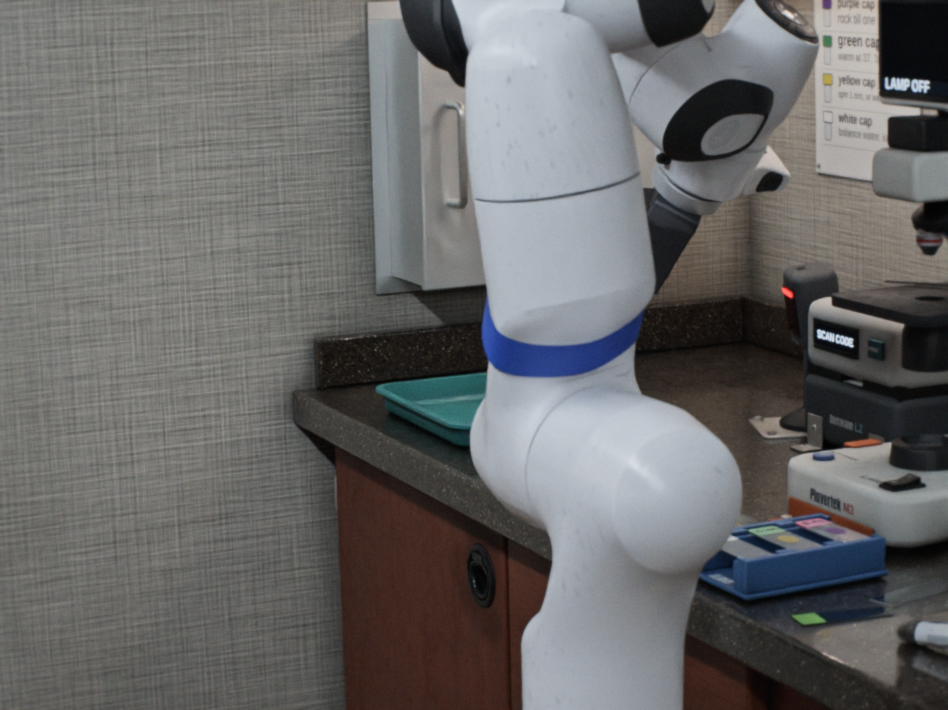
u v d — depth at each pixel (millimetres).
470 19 1474
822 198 2685
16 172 2452
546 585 2109
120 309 2525
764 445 2274
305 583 2669
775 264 2798
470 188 2558
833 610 1713
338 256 2624
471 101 1436
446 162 2541
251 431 2612
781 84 1899
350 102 2602
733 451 2251
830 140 2650
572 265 1425
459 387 2525
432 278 2555
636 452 1399
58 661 2555
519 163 1415
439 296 2685
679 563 1414
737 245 2845
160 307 2544
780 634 1662
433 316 2686
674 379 2622
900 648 1615
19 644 2532
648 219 1999
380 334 2640
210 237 2556
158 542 2585
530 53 1406
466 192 2514
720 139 1869
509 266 1441
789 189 2751
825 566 1767
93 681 2576
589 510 1419
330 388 2622
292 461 2639
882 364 2135
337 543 2678
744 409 2447
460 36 1480
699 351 2792
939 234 1914
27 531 2517
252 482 2622
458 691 2332
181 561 2600
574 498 1431
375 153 2620
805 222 2725
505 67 1410
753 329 2823
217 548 2616
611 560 1424
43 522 2524
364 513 2535
